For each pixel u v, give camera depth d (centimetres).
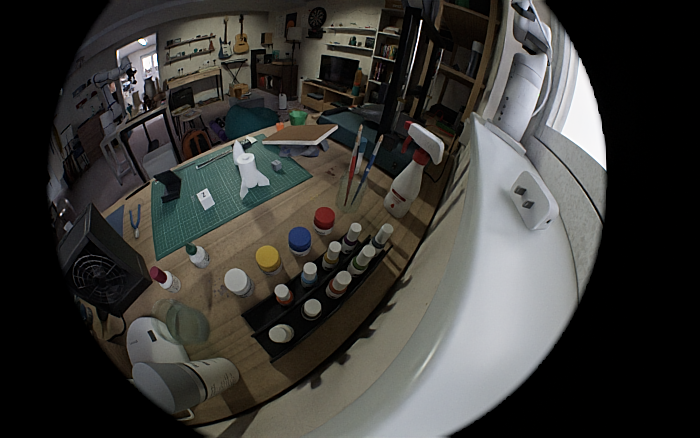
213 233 30.1
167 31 149.9
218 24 227.3
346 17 192.2
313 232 34.3
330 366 14.5
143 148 166.3
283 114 266.3
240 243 29.9
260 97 222.9
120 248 12.5
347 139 56.4
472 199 8.4
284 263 28.6
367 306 23.9
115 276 9.2
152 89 112.0
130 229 23.1
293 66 302.9
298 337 16.9
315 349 17.8
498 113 24.1
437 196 46.7
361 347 14.5
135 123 80.8
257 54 338.0
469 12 31.6
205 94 315.9
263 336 16.1
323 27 209.1
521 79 14.8
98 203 75.5
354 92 209.8
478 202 7.5
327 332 20.2
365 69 223.9
